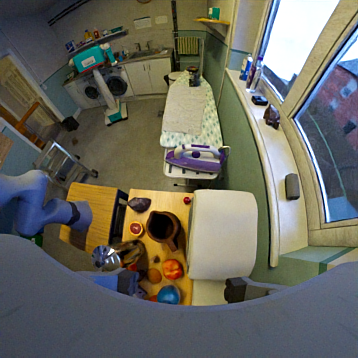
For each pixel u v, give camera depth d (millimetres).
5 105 1127
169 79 1653
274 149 417
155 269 457
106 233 523
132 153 1765
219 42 816
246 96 572
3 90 954
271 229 311
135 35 1414
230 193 409
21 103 1553
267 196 397
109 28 1189
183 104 820
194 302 366
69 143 2038
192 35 1421
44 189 304
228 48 618
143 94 2237
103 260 257
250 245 317
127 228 552
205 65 1844
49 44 923
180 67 2082
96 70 1253
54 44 1019
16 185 189
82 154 1863
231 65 709
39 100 1698
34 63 855
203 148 507
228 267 297
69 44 1158
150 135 1880
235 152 765
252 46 514
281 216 310
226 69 746
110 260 263
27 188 228
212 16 470
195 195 447
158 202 598
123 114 1987
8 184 161
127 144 1845
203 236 349
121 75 1769
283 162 390
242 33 449
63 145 2044
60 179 1692
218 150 516
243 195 395
